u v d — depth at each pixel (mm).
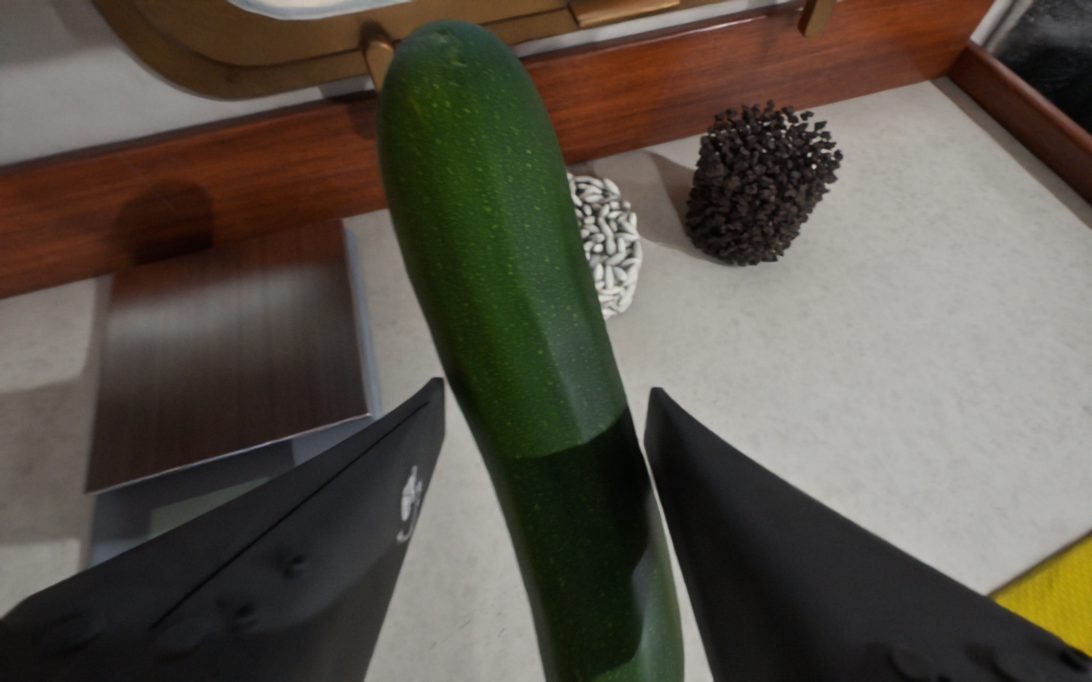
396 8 274
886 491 284
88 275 367
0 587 273
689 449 104
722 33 353
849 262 360
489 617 259
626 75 358
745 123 336
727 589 78
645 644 110
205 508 276
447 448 303
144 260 370
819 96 428
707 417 307
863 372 319
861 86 432
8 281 352
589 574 113
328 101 319
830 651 58
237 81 294
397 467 95
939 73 446
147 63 275
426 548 276
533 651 252
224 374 304
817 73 407
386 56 280
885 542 77
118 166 309
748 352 328
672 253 368
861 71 418
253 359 308
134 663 52
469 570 270
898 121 428
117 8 252
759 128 321
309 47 277
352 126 331
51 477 301
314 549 70
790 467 292
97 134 302
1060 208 378
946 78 453
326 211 380
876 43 399
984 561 266
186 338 316
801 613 63
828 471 290
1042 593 255
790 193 296
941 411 305
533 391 120
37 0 246
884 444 297
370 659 83
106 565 65
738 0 349
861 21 378
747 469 96
